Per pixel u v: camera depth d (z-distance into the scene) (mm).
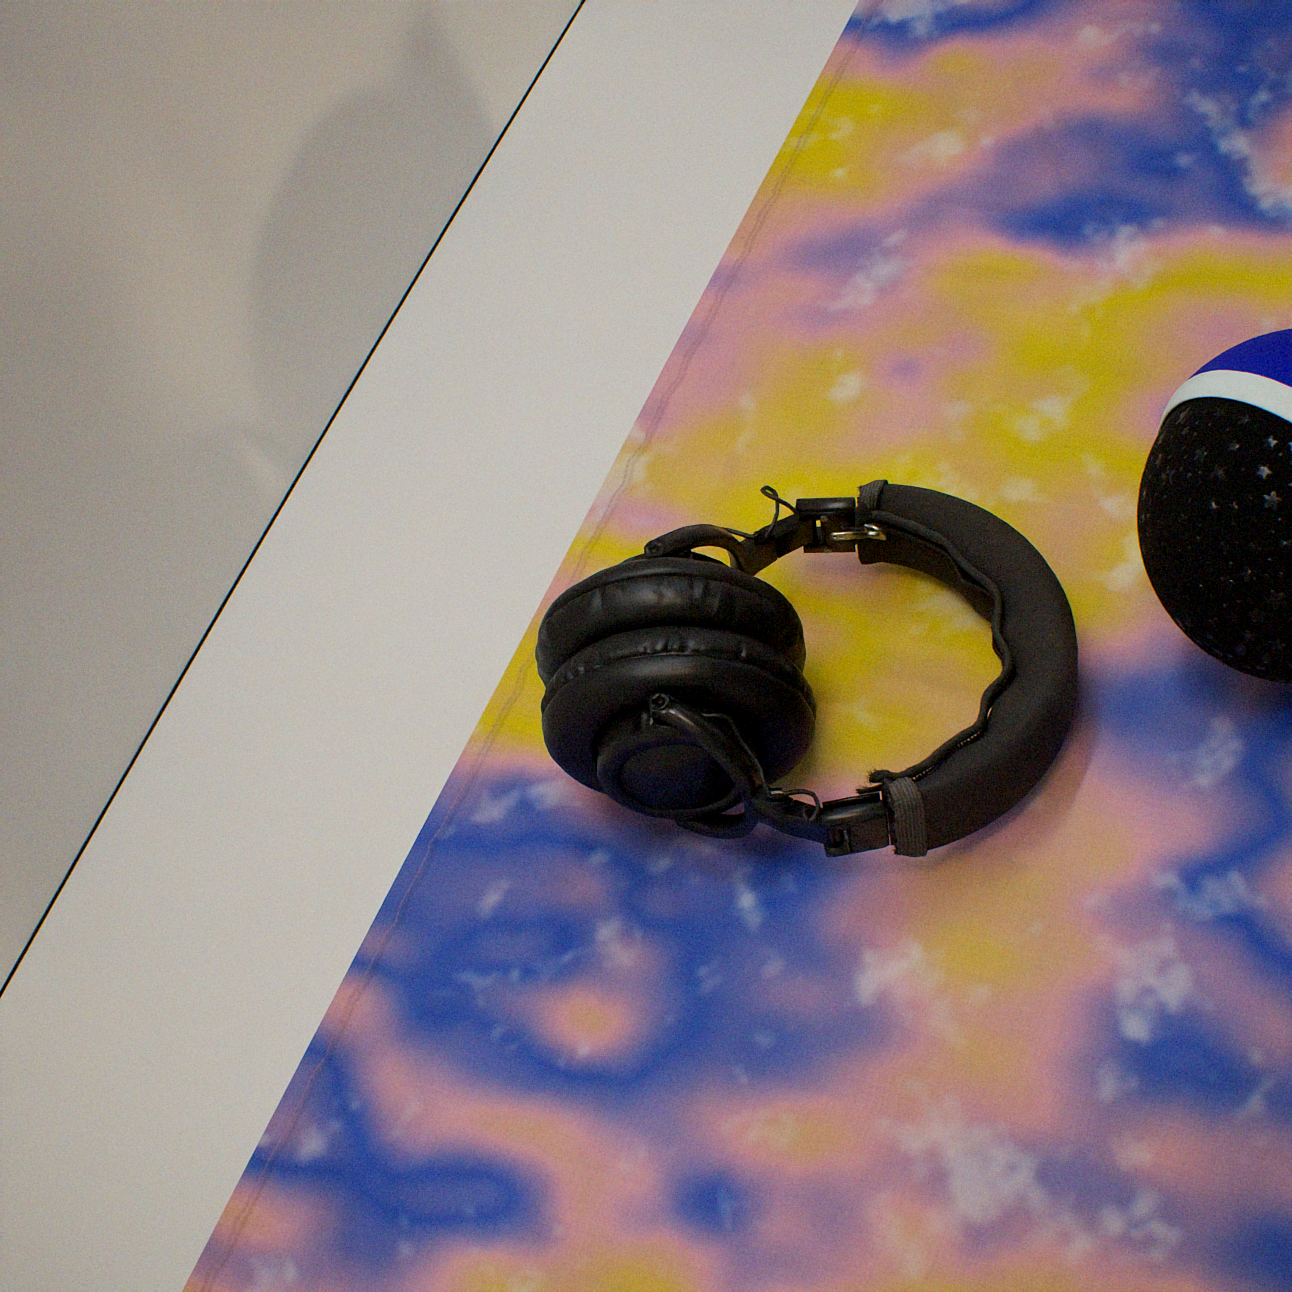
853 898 911
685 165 1155
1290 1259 784
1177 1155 817
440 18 1142
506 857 970
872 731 949
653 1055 901
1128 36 1111
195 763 1048
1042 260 1052
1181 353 1001
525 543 1057
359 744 1025
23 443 959
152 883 1019
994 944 882
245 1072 954
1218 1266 791
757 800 886
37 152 930
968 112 1115
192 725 1060
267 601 1086
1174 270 1026
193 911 1005
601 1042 911
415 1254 886
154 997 987
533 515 1064
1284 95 1062
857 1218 841
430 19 1135
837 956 900
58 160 941
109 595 1024
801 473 1029
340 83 1087
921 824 874
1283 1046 826
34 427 962
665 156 1163
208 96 1011
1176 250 1029
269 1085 947
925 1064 865
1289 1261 784
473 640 1037
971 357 1035
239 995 975
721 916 925
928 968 885
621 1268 858
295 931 983
